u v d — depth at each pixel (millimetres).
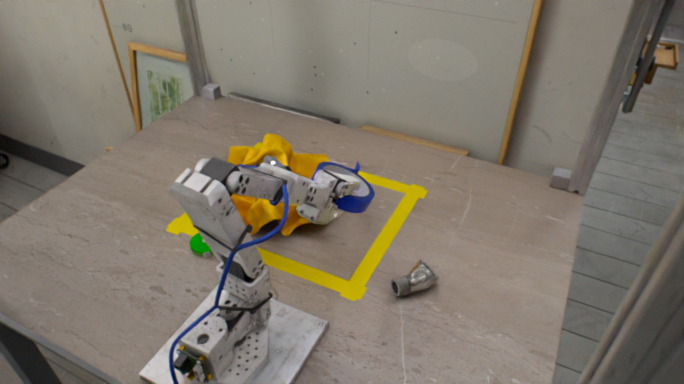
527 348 613
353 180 699
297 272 714
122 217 811
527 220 799
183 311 661
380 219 803
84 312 660
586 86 984
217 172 457
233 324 553
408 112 1177
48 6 1623
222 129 1025
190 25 1028
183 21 1032
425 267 665
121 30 1480
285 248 753
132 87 1528
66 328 640
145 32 1437
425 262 729
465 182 879
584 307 1645
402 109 1180
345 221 800
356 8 1087
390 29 1078
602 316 1615
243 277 537
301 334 618
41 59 1815
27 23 1730
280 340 611
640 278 214
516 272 712
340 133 1010
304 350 600
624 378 222
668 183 2172
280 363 586
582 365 1476
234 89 1401
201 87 1117
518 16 941
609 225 1960
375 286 693
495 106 1067
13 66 1933
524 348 613
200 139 995
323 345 619
